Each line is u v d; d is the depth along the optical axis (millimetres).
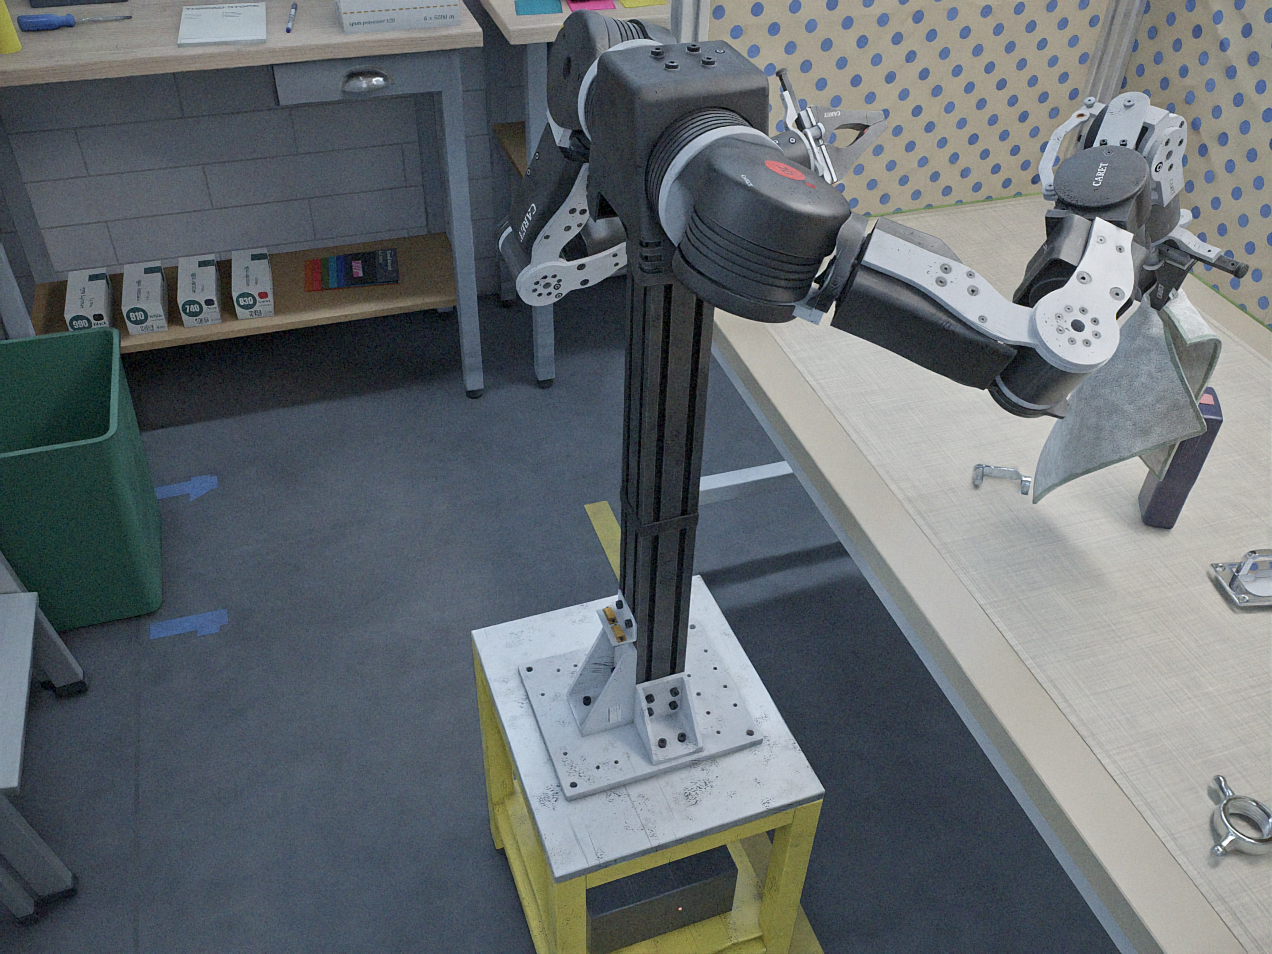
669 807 1230
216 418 2527
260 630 2040
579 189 1054
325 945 1587
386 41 2012
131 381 2628
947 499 1287
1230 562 1197
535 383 2667
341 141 2597
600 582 2159
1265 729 1044
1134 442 1038
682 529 1144
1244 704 1066
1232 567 1193
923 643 1161
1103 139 822
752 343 1533
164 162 2500
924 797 1804
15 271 2542
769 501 2358
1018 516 1268
